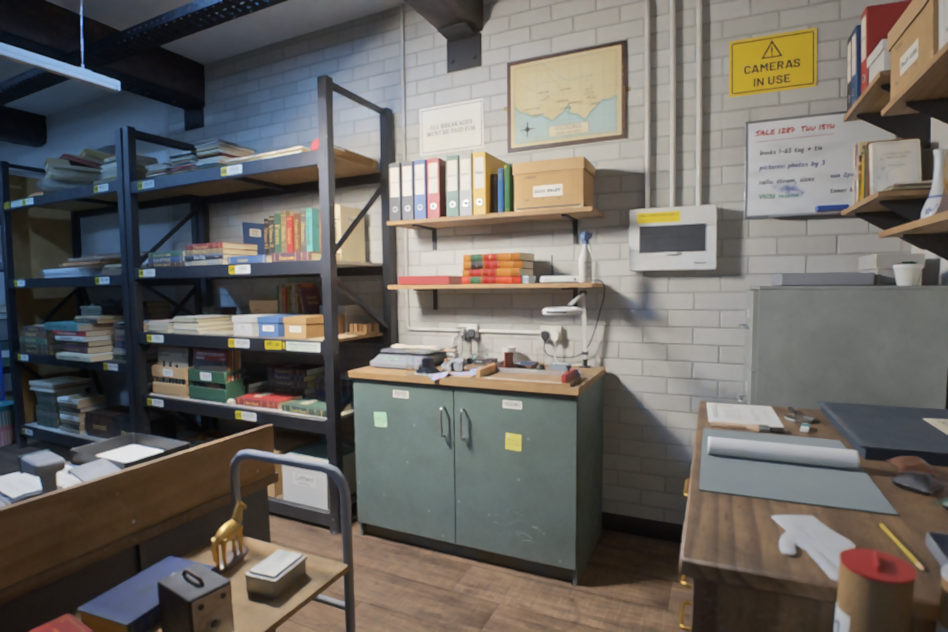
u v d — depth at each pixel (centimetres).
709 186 244.8
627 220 262.1
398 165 283.7
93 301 466.4
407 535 265.2
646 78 250.2
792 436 141.3
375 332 315.2
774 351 192.6
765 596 75.9
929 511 93.0
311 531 278.8
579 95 266.7
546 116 274.9
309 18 321.3
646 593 218.4
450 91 298.9
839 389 184.4
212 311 368.1
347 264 292.0
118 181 337.1
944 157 151.0
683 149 248.5
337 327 271.7
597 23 261.2
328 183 262.8
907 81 145.5
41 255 438.0
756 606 76.5
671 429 259.9
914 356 174.0
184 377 331.1
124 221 337.8
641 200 258.5
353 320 321.8
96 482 114.2
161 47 353.0
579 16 264.8
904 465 110.8
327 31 333.3
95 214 444.0
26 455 125.8
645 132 252.6
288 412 293.3
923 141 195.0
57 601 110.1
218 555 121.2
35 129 475.2
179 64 365.5
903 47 148.2
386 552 256.2
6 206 405.5
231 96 373.9
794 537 83.9
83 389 430.0
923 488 99.9
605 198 265.9
